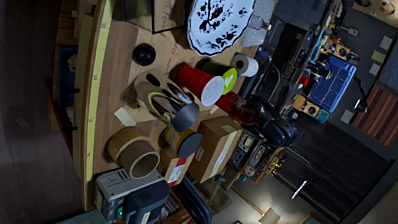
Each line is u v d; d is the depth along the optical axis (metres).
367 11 1.795
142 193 0.481
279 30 2.537
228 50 0.602
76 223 1.483
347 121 2.174
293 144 2.361
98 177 0.464
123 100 0.423
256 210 3.181
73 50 0.749
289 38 2.536
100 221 1.609
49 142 1.144
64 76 0.777
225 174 2.975
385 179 1.877
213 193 2.511
